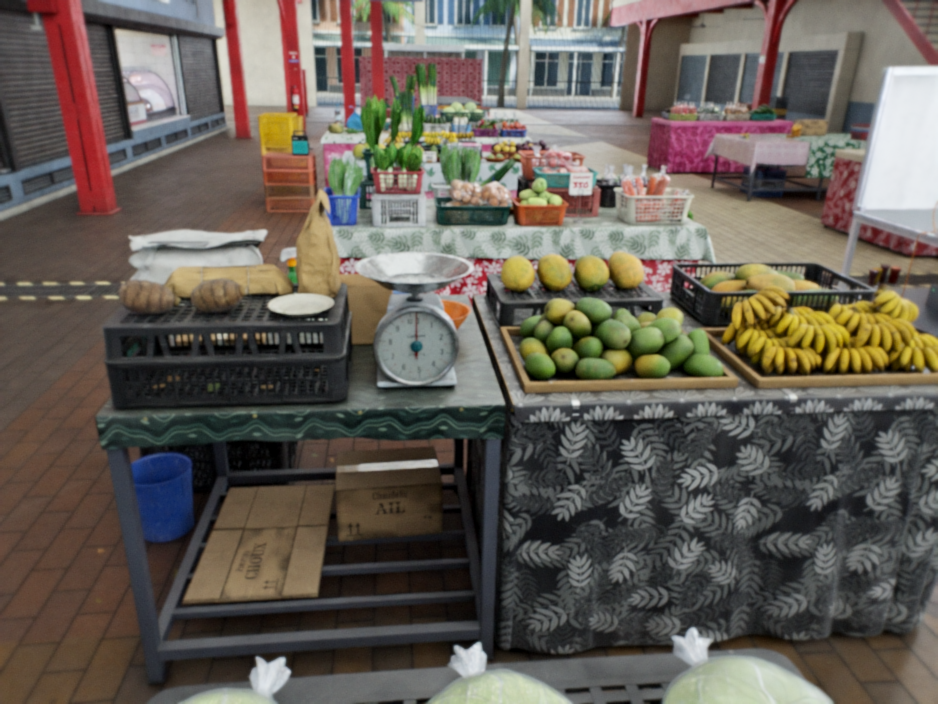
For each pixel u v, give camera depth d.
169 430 1.860
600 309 2.191
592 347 2.075
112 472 1.896
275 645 2.162
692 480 2.079
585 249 4.117
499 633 2.247
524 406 1.937
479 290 4.154
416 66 9.499
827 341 2.127
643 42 26.318
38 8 7.651
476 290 4.150
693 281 2.626
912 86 4.867
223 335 2.215
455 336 1.959
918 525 2.229
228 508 2.776
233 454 3.402
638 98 27.030
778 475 2.110
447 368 1.993
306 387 1.898
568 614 2.193
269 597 2.324
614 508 2.095
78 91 8.079
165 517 2.756
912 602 2.332
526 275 2.534
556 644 2.232
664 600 2.229
